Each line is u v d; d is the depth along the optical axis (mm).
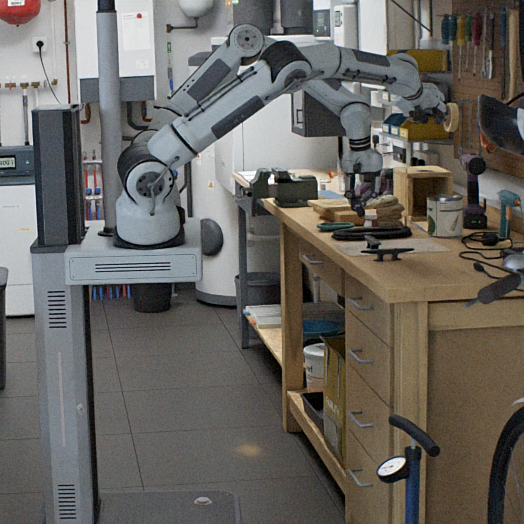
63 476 3206
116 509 3461
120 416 5205
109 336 6601
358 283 3558
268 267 7073
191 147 2921
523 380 3281
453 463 3308
